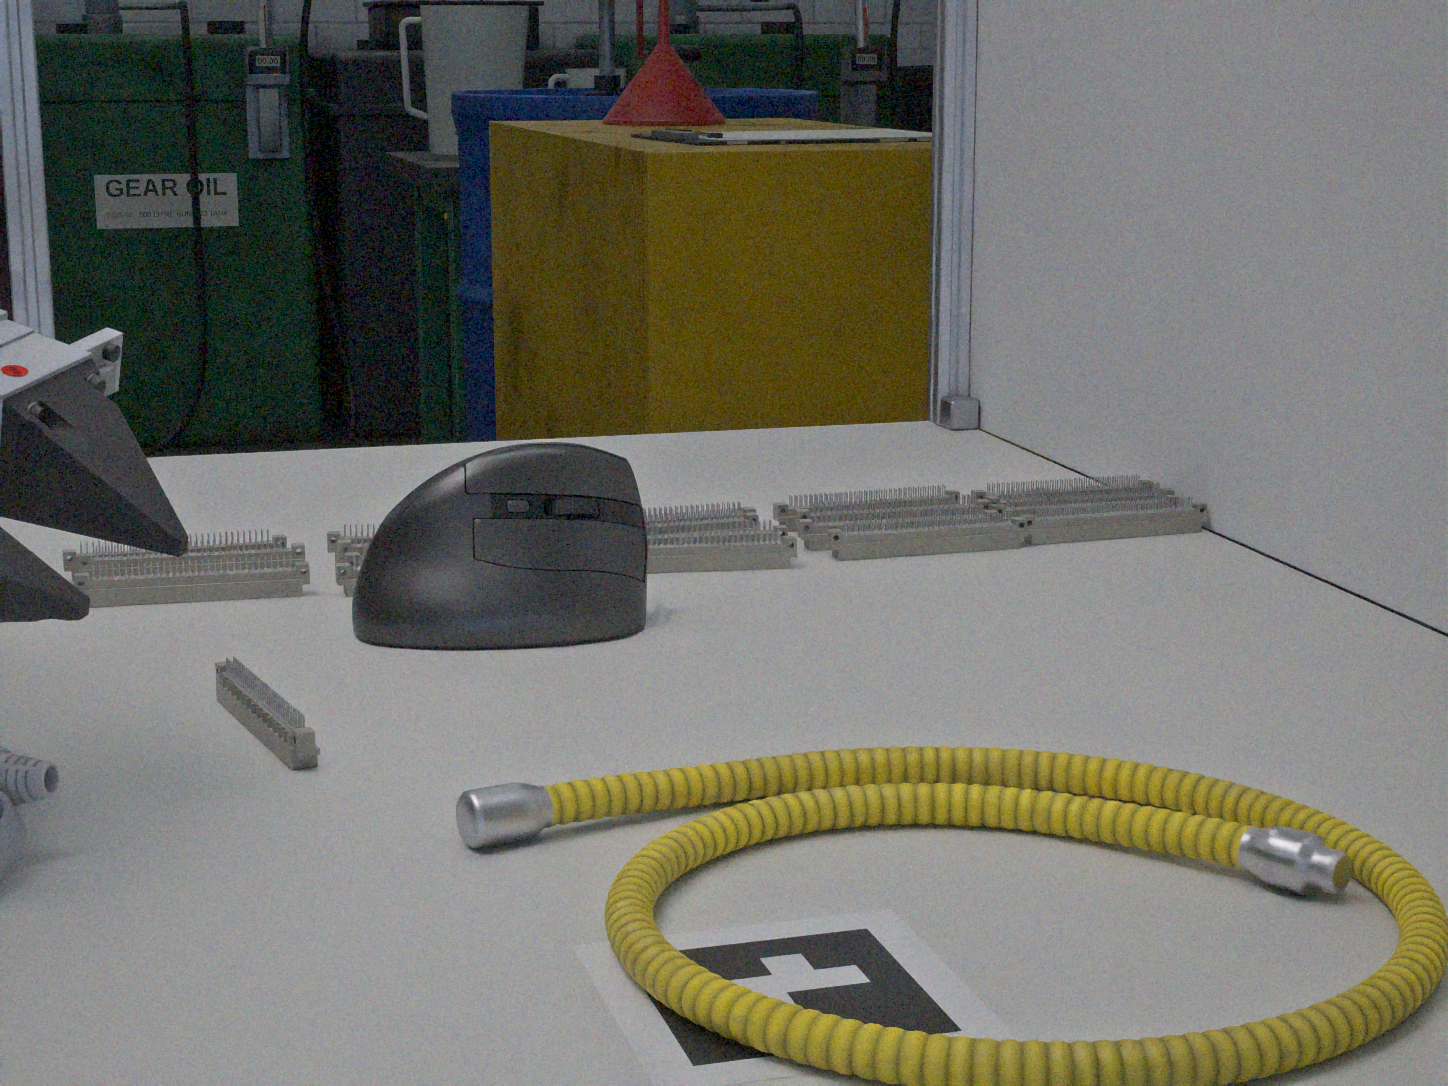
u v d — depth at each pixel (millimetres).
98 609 922
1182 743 747
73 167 5518
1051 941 584
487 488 866
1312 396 970
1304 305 972
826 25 6751
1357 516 940
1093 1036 528
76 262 5566
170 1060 516
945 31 1305
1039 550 1027
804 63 5970
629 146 2435
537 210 2866
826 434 1326
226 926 594
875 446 1287
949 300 1340
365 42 5734
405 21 4191
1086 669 834
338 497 1145
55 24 6154
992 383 1320
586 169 2583
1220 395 1050
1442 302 872
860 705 789
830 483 1181
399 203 5754
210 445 5774
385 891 618
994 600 936
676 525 1028
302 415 5799
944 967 567
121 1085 504
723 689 809
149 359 5664
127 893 616
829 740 750
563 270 2737
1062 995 551
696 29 6249
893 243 2406
